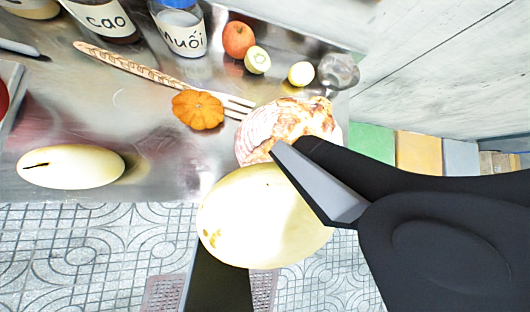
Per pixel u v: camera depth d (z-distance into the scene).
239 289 0.051
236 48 0.268
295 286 1.106
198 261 0.053
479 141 1.917
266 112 0.224
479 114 0.623
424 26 0.280
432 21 0.271
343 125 0.365
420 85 0.454
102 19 0.208
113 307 0.817
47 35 0.226
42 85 0.219
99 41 0.243
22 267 0.738
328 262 1.198
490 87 0.446
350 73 0.358
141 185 0.241
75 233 0.802
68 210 0.803
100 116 0.235
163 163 0.253
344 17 0.272
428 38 0.303
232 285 0.051
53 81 0.223
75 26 0.237
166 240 0.912
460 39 0.302
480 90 0.463
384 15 0.265
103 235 0.833
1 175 0.200
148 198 0.242
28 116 0.212
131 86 0.250
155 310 0.862
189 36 0.235
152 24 0.268
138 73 0.246
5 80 0.203
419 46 0.322
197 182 0.264
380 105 0.590
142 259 0.871
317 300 1.144
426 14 0.260
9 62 0.205
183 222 0.946
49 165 0.153
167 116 0.261
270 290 1.047
